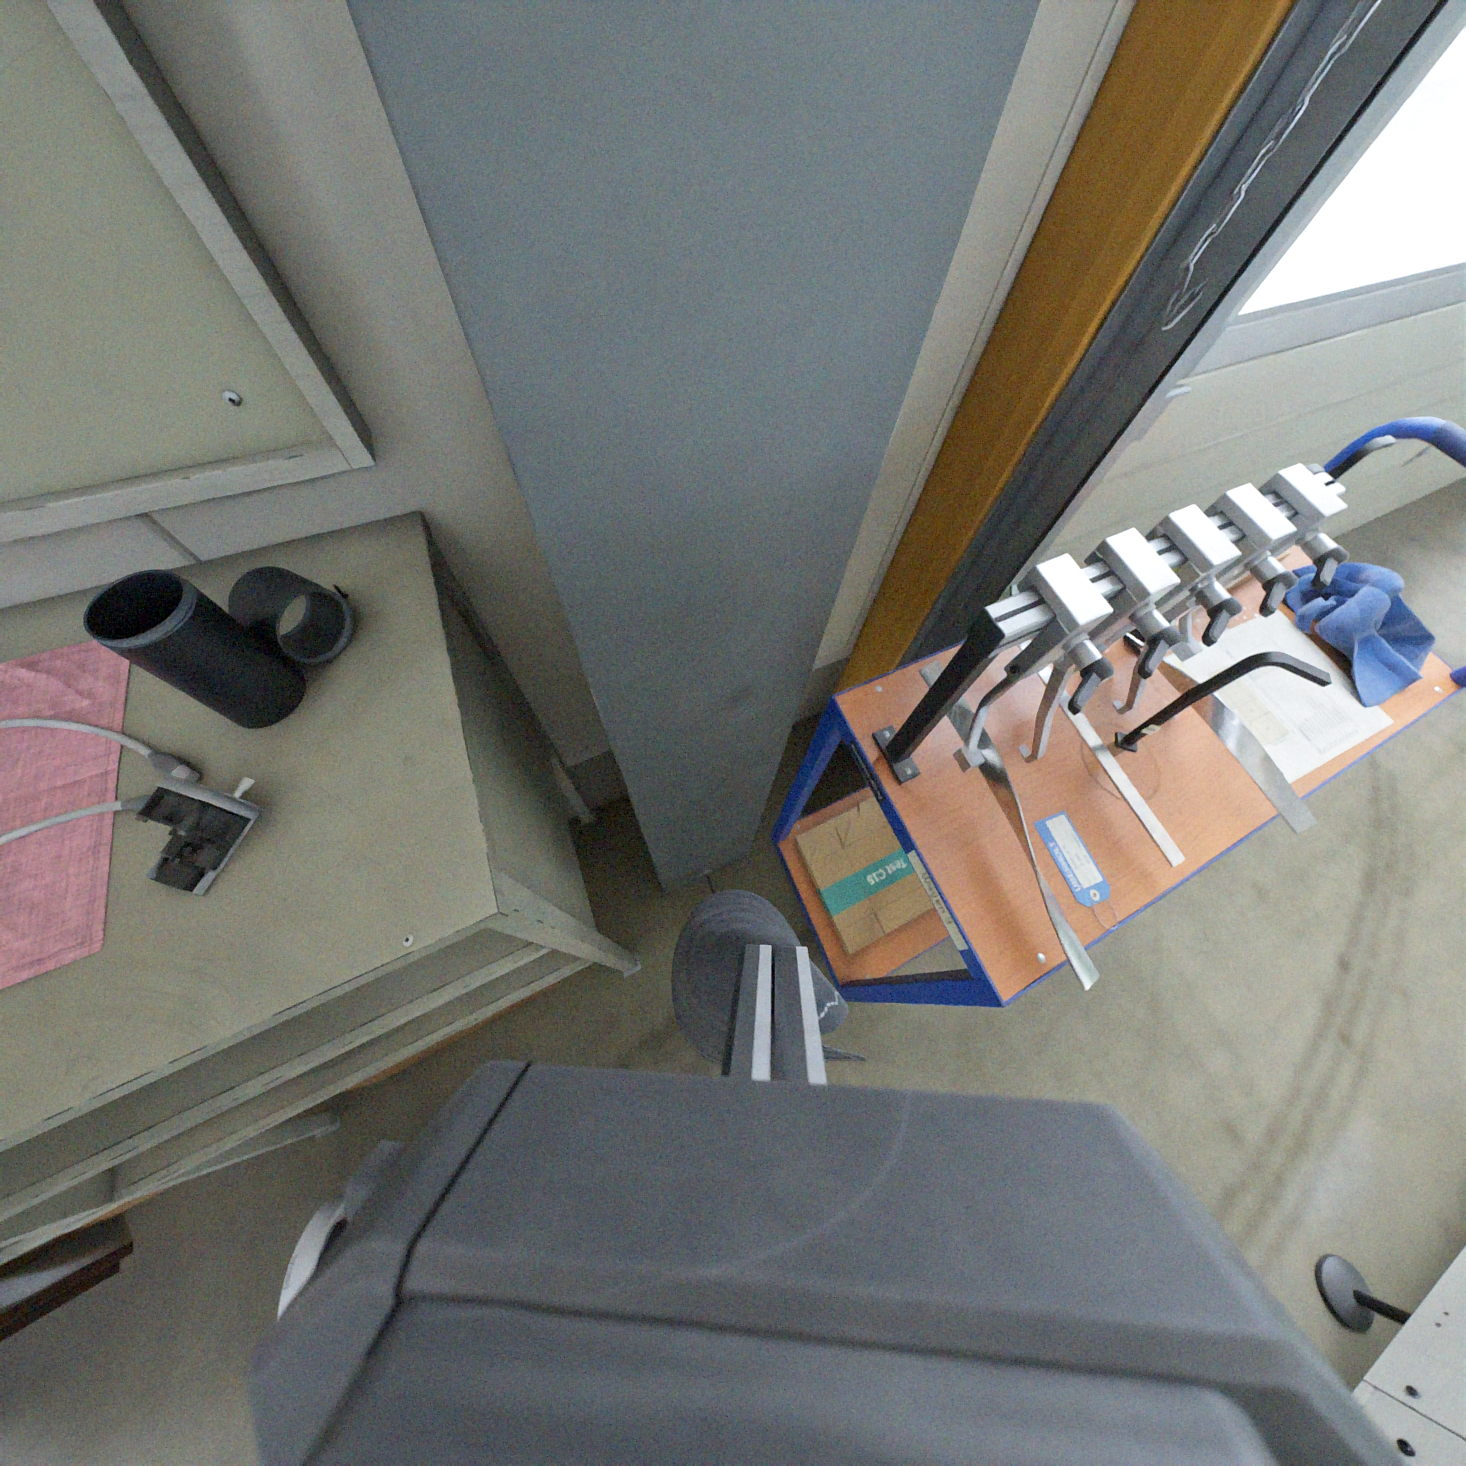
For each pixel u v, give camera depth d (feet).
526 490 0.823
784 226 0.687
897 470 2.671
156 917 1.103
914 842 1.839
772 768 2.660
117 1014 1.020
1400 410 3.731
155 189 0.928
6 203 0.874
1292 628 2.501
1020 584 1.347
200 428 1.218
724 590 1.267
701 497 0.997
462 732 1.358
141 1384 2.800
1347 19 1.140
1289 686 2.328
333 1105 3.410
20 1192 1.475
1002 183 1.724
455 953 1.846
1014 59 0.653
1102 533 3.030
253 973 1.071
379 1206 0.170
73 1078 0.970
